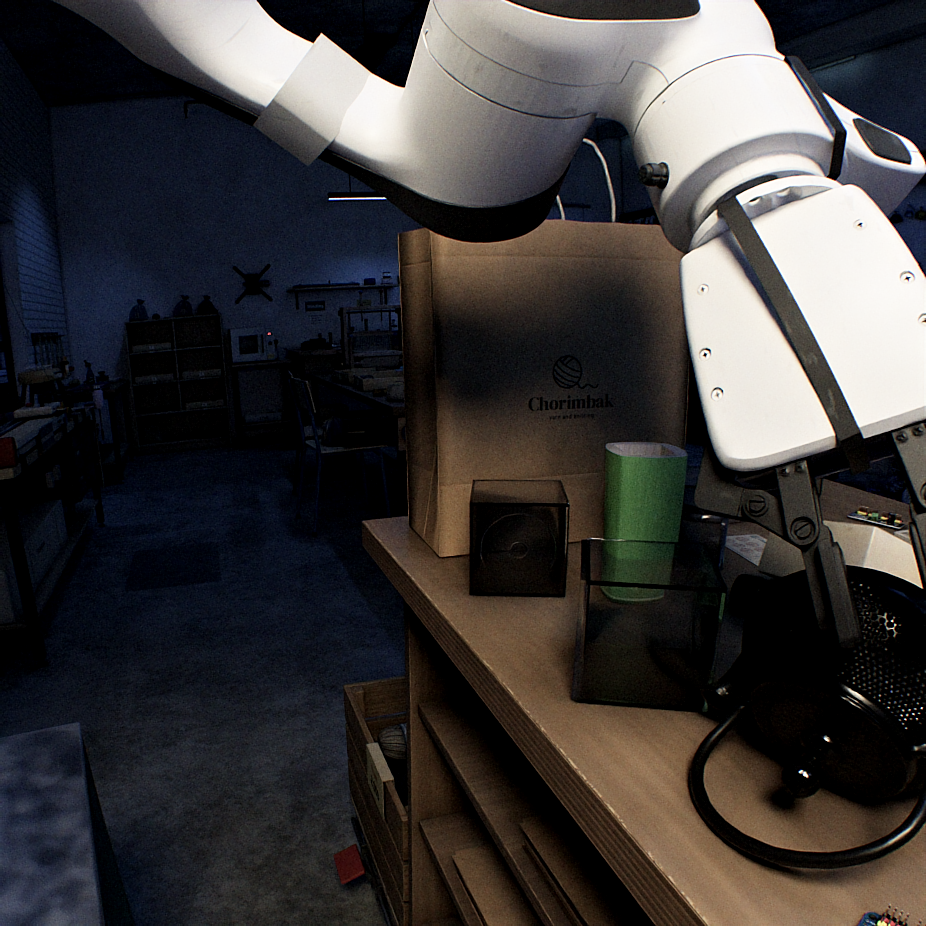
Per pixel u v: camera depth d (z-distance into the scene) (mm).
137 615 2825
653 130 264
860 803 276
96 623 2764
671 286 595
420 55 286
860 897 225
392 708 1421
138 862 1466
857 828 261
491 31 243
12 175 4404
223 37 311
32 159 5038
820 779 254
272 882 1403
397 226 6639
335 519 4012
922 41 3259
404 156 331
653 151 267
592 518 652
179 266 6338
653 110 261
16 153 4526
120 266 6221
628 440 634
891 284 205
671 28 238
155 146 5946
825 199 223
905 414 203
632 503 488
